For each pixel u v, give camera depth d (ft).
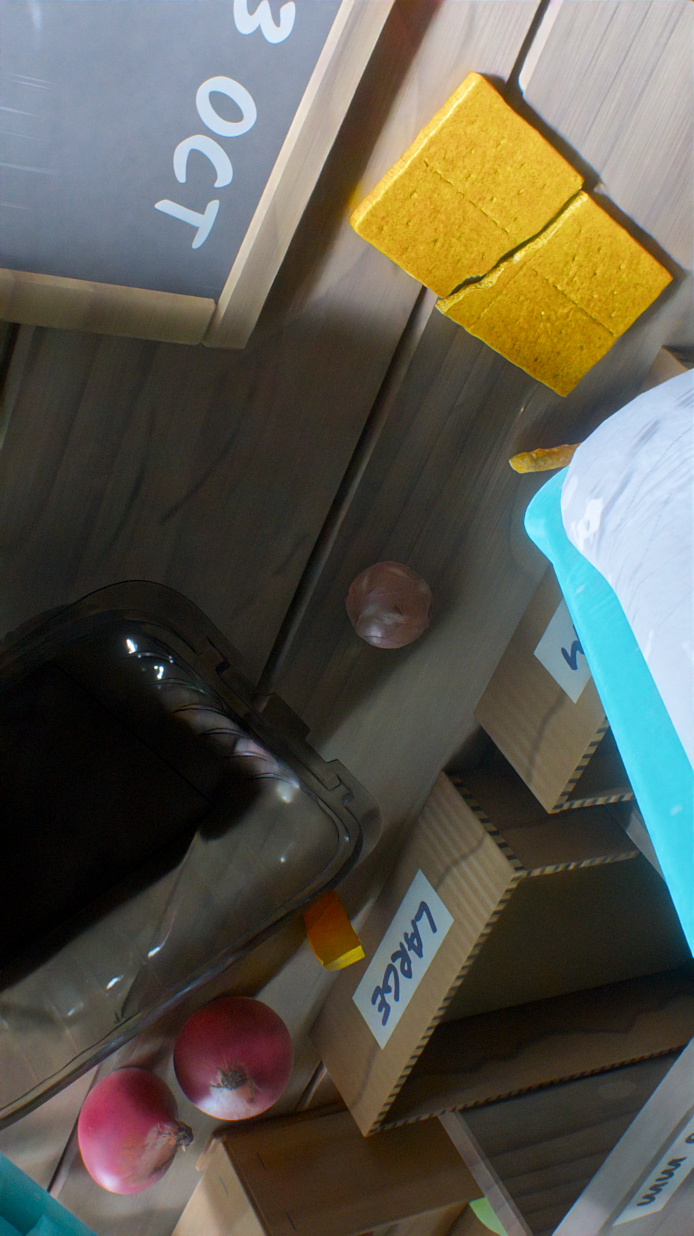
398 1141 2.738
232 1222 2.585
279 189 1.483
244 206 1.486
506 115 1.569
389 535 1.907
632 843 2.280
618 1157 2.243
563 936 2.647
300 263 1.589
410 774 2.249
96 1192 2.600
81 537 1.686
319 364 1.685
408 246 1.618
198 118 1.405
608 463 0.182
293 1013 2.524
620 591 0.164
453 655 2.117
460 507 1.934
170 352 1.585
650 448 0.176
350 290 1.640
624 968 2.834
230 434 1.690
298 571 1.875
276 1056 2.318
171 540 1.749
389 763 2.208
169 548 1.755
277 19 1.379
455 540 1.969
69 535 1.677
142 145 1.397
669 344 1.920
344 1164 2.662
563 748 2.065
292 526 1.822
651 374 1.927
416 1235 3.278
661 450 0.174
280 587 1.878
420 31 1.482
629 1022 2.812
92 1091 2.339
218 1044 2.302
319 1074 2.705
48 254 1.423
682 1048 2.821
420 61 1.503
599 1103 2.690
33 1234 0.242
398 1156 2.712
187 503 1.725
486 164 1.595
